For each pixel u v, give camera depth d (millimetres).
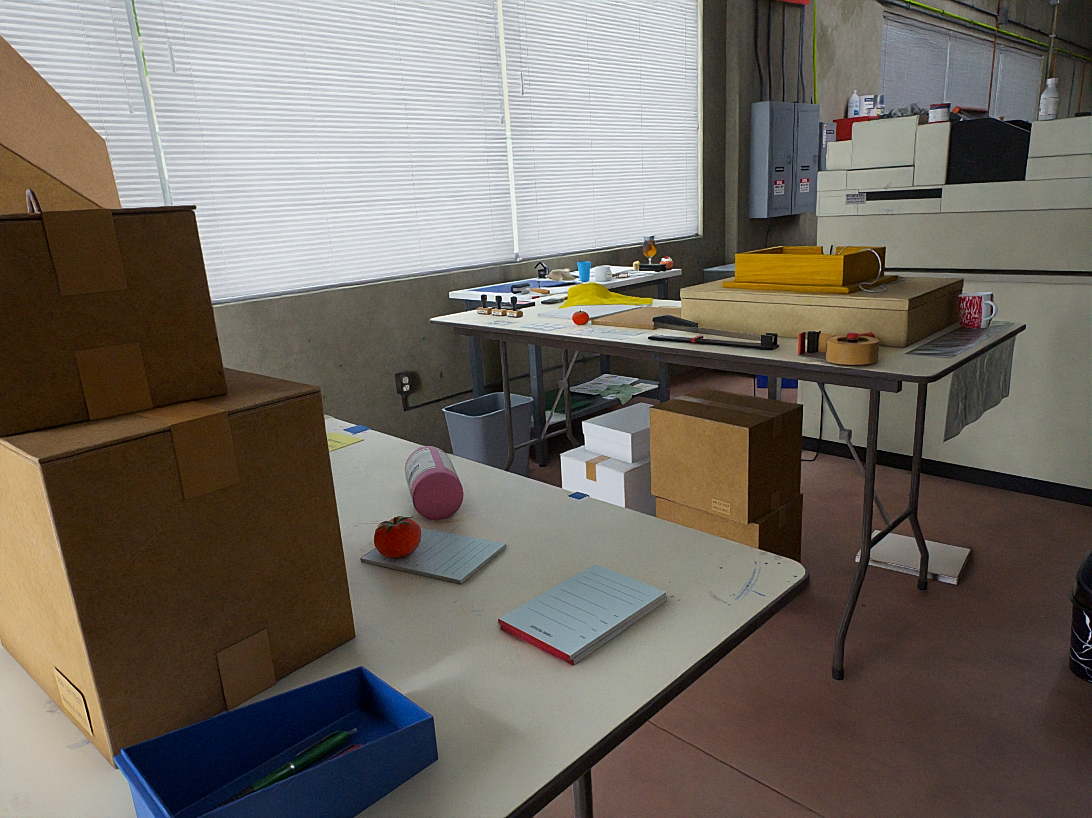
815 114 5841
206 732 575
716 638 749
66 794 600
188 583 642
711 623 775
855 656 2156
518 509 1086
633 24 4644
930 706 1938
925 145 3090
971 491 3208
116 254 628
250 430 666
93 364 633
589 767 609
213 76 2983
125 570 602
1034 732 1831
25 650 743
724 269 5230
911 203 3178
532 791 572
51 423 624
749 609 797
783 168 5626
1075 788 1662
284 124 3210
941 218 3116
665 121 5009
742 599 816
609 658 728
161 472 613
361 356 3612
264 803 503
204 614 657
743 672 2114
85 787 606
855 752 1799
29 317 601
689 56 5091
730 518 2348
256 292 3231
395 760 578
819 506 3150
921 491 3238
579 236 4592
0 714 703
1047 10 10420
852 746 1818
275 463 689
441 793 575
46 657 688
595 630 754
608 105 4597
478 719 654
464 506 1109
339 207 3444
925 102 8019
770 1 5405
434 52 3676
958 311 2130
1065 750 1770
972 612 2336
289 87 3201
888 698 1976
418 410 3899
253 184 3155
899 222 3233
